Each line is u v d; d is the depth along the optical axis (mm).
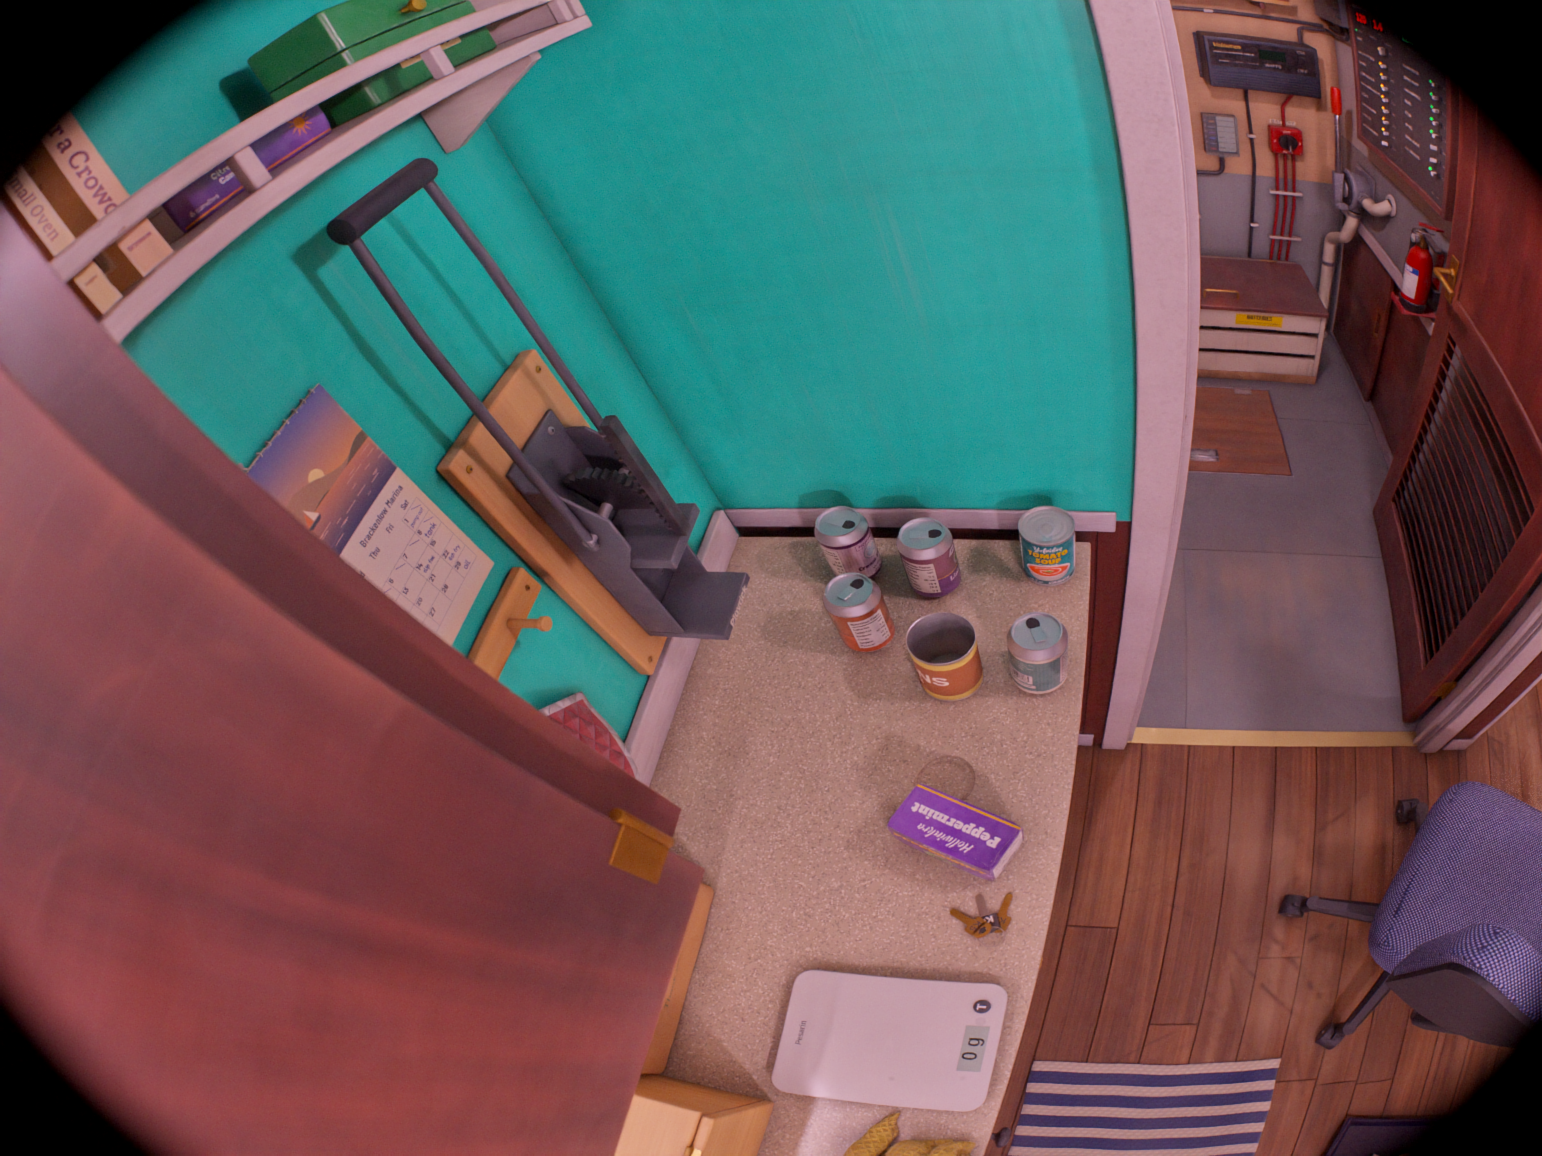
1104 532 1055
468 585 699
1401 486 1639
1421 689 1411
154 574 131
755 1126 648
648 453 992
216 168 296
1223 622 1832
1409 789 1408
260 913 150
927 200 653
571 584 826
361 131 324
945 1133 633
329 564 200
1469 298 1038
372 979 181
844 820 901
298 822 166
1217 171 1918
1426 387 1366
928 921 799
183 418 150
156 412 142
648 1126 561
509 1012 235
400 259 577
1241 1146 1031
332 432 539
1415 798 1357
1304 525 1917
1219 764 1624
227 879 143
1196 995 1316
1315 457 2036
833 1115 677
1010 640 860
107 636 120
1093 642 1333
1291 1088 1085
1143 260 638
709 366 929
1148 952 1415
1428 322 1422
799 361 893
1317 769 1530
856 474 1063
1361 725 1548
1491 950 504
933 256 715
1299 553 1874
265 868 155
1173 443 851
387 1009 184
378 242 549
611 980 298
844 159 628
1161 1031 1290
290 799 165
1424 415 1410
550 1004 258
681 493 1077
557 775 303
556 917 266
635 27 512
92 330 119
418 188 493
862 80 541
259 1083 133
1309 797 1498
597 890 291
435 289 624
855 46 507
